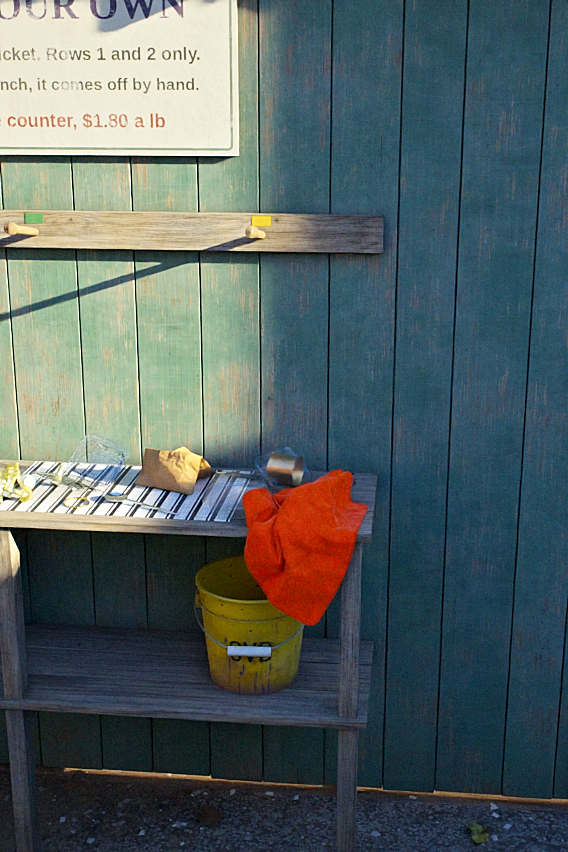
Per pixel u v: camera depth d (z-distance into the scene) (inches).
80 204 99.68
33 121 97.50
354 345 100.58
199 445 104.86
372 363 100.86
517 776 110.96
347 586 91.74
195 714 96.21
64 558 109.67
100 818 110.65
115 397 104.41
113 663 104.15
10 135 98.06
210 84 94.99
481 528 104.08
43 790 114.99
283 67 94.56
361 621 108.10
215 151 96.51
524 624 106.33
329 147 95.99
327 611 108.20
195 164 97.61
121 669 103.09
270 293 100.09
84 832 108.59
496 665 107.80
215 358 102.31
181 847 106.47
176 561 108.46
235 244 98.28
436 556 105.36
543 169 94.56
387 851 105.92
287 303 100.18
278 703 97.48
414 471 103.26
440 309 98.81
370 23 92.81
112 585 109.91
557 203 95.21
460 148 94.80
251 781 116.35
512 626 106.55
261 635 96.54
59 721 114.94
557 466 101.65
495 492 102.95
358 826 109.43
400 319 99.45
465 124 94.20
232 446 104.51
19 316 103.24
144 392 103.99
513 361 99.37
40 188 99.69
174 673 102.39
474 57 92.64
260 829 109.02
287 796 114.03
